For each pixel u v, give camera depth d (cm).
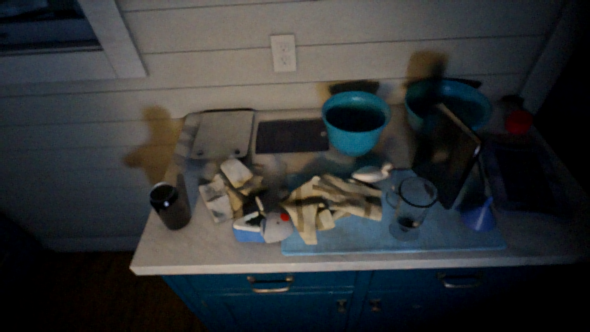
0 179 134.2
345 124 97.3
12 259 155.2
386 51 92.0
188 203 81.7
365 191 79.8
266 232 69.0
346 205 75.1
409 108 88.6
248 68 96.0
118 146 120.3
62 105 105.9
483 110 89.1
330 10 83.5
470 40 89.5
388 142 93.4
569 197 76.9
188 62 94.5
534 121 204.9
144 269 70.8
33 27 90.8
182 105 106.1
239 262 69.8
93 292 161.7
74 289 163.3
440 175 73.8
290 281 80.4
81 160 125.6
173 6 82.6
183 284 84.5
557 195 75.8
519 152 86.3
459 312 104.0
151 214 79.9
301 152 92.4
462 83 95.4
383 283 84.1
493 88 101.2
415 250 69.2
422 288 86.8
